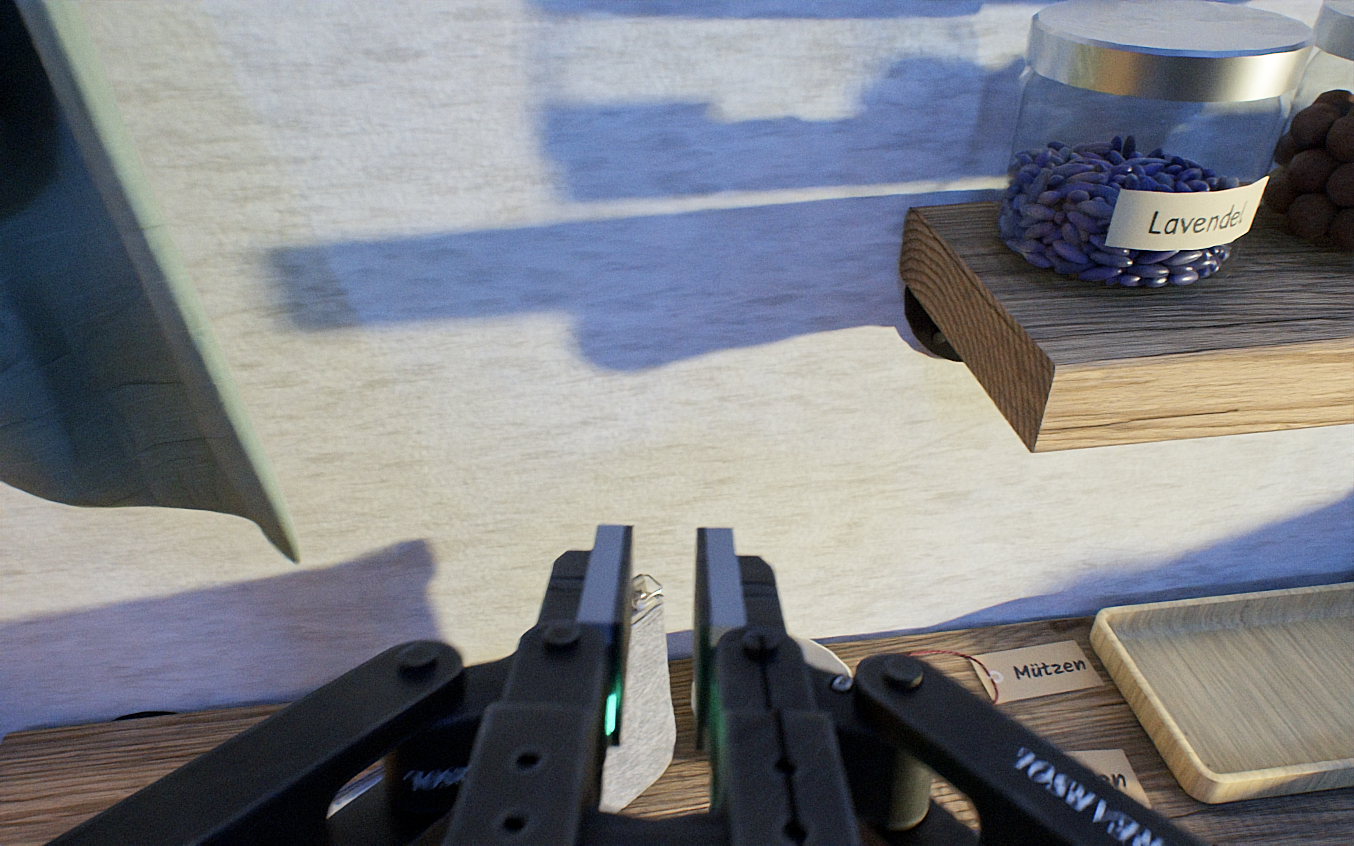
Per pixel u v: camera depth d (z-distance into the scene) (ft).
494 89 1.178
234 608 1.647
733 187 1.295
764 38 1.181
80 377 1.118
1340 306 1.026
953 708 0.369
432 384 1.424
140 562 1.559
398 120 1.186
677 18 1.154
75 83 0.803
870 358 1.495
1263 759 1.601
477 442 1.498
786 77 1.214
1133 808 0.317
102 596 1.593
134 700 1.753
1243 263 1.120
